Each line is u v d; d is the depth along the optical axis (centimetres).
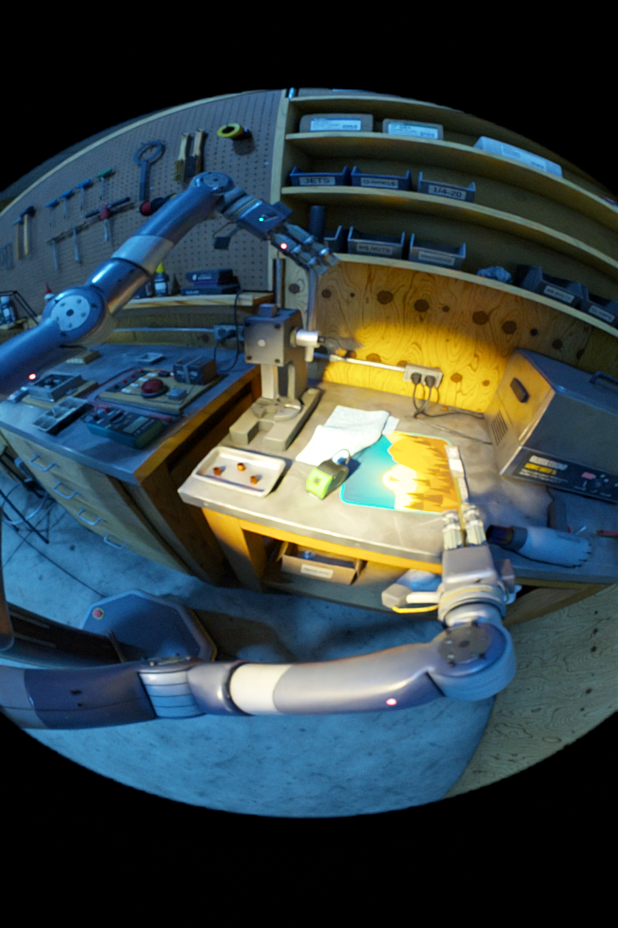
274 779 39.6
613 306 34.9
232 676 21.1
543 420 46.2
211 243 64.2
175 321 91.3
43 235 61.9
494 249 47.0
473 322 65.2
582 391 42.2
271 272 68.0
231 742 55.3
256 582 98.0
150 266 29.2
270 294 72.6
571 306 39.3
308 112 20.5
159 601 82.6
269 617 103.3
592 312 37.3
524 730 34.6
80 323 26.6
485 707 62.8
